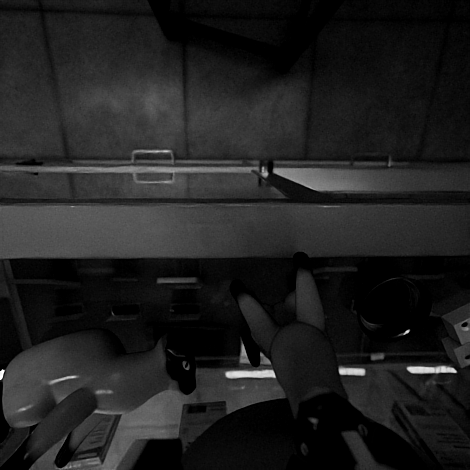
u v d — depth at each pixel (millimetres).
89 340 180
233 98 1014
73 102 997
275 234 197
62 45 942
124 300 698
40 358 171
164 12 790
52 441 150
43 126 1017
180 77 985
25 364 169
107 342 182
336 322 743
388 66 1001
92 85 982
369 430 98
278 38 961
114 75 975
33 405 159
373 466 71
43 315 702
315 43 970
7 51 942
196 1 919
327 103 1031
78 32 933
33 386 162
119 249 196
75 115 1010
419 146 1093
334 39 968
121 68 970
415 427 472
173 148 1059
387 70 1005
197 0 918
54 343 179
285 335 135
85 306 699
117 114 1014
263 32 953
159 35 944
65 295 687
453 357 218
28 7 907
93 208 186
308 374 114
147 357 177
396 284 199
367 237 200
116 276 601
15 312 697
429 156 1106
